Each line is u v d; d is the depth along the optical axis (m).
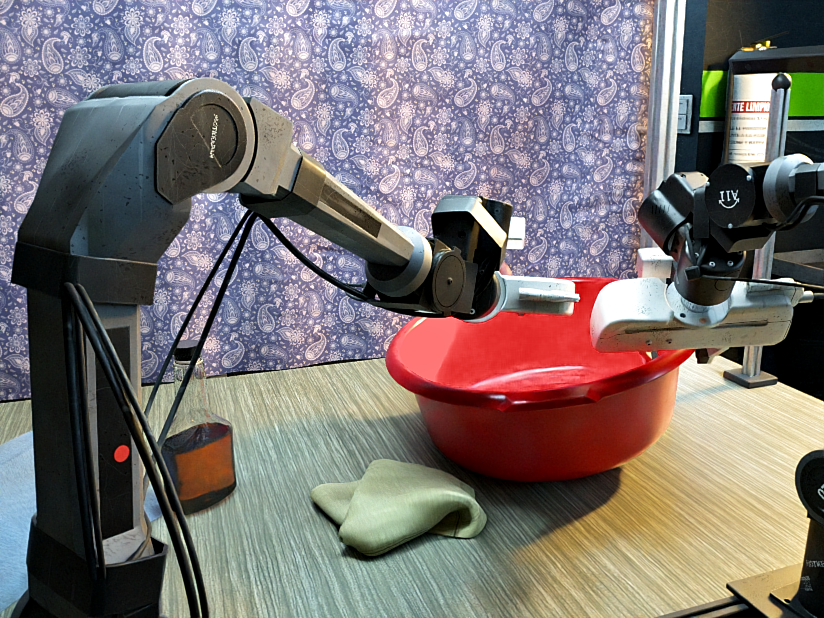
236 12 1.127
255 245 1.223
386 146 1.249
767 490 0.849
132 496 0.382
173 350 0.480
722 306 0.728
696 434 1.000
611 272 1.466
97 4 1.070
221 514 0.821
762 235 0.648
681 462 0.922
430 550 0.748
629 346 0.772
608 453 0.818
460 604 0.664
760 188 0.598
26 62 1.058
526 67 1.290
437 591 0.683
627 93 1.374
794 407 1.082
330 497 0.812
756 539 0.752
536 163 1.342
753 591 0.630
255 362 1.277
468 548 0.750
